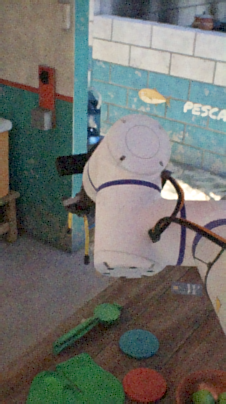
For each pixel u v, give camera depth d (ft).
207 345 4.145
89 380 3.749
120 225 2.423
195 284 4.851
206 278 2.062
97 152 2.692
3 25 9.416
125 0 15.885
